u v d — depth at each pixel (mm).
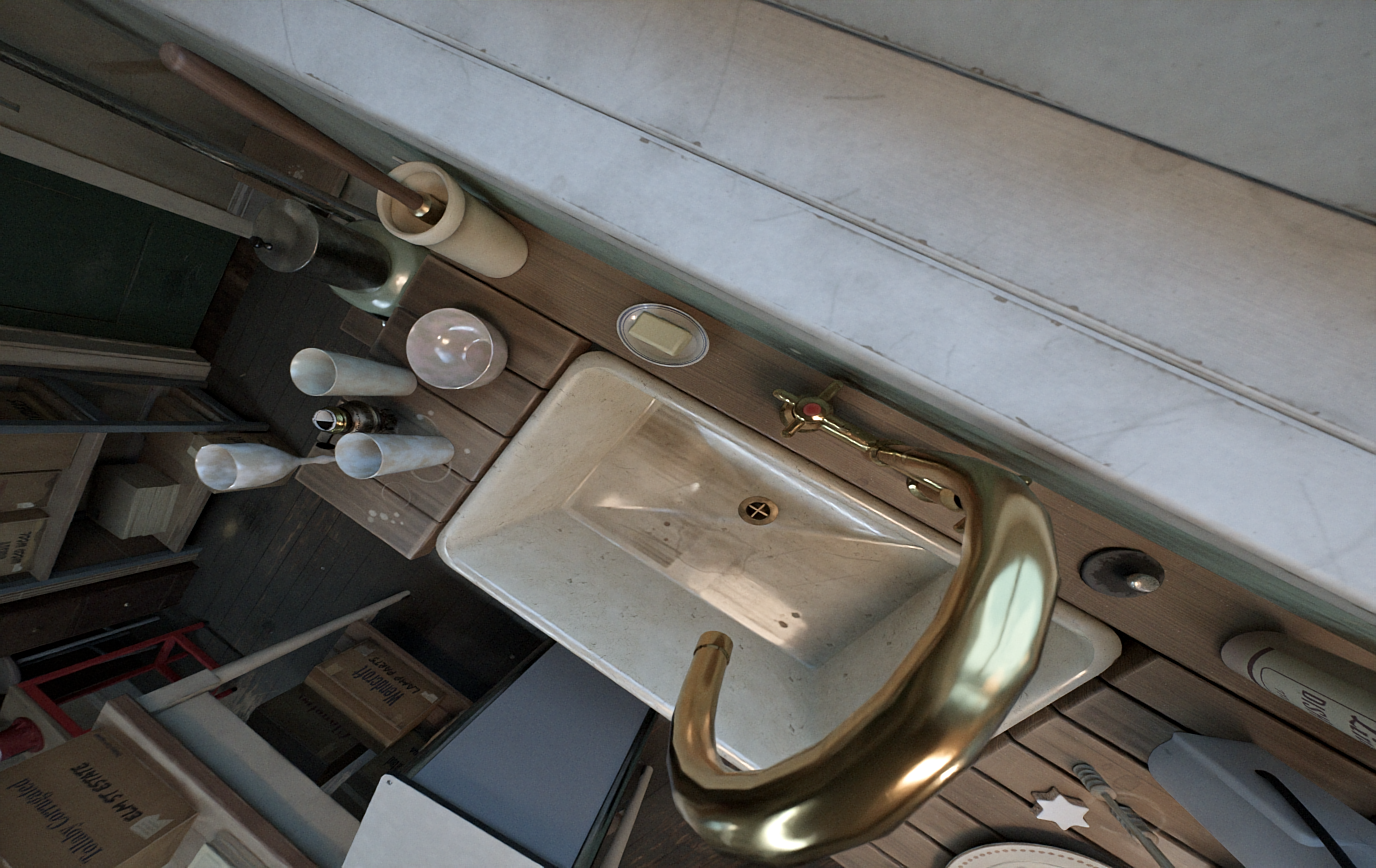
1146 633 354
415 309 498
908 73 129
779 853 93
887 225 135
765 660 676
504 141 164
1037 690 387
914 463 215
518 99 160
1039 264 127
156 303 1703
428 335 454
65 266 1463
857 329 141
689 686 215
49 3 1039
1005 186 126
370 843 702
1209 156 111
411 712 1414
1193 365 121
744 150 143
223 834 934
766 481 700
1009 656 87
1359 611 126
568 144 158
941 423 324
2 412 1334
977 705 84
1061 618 370
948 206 131
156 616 2220
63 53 1100
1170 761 349
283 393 1806
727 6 139
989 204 128
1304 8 79
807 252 142
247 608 2055
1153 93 104
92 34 1110
